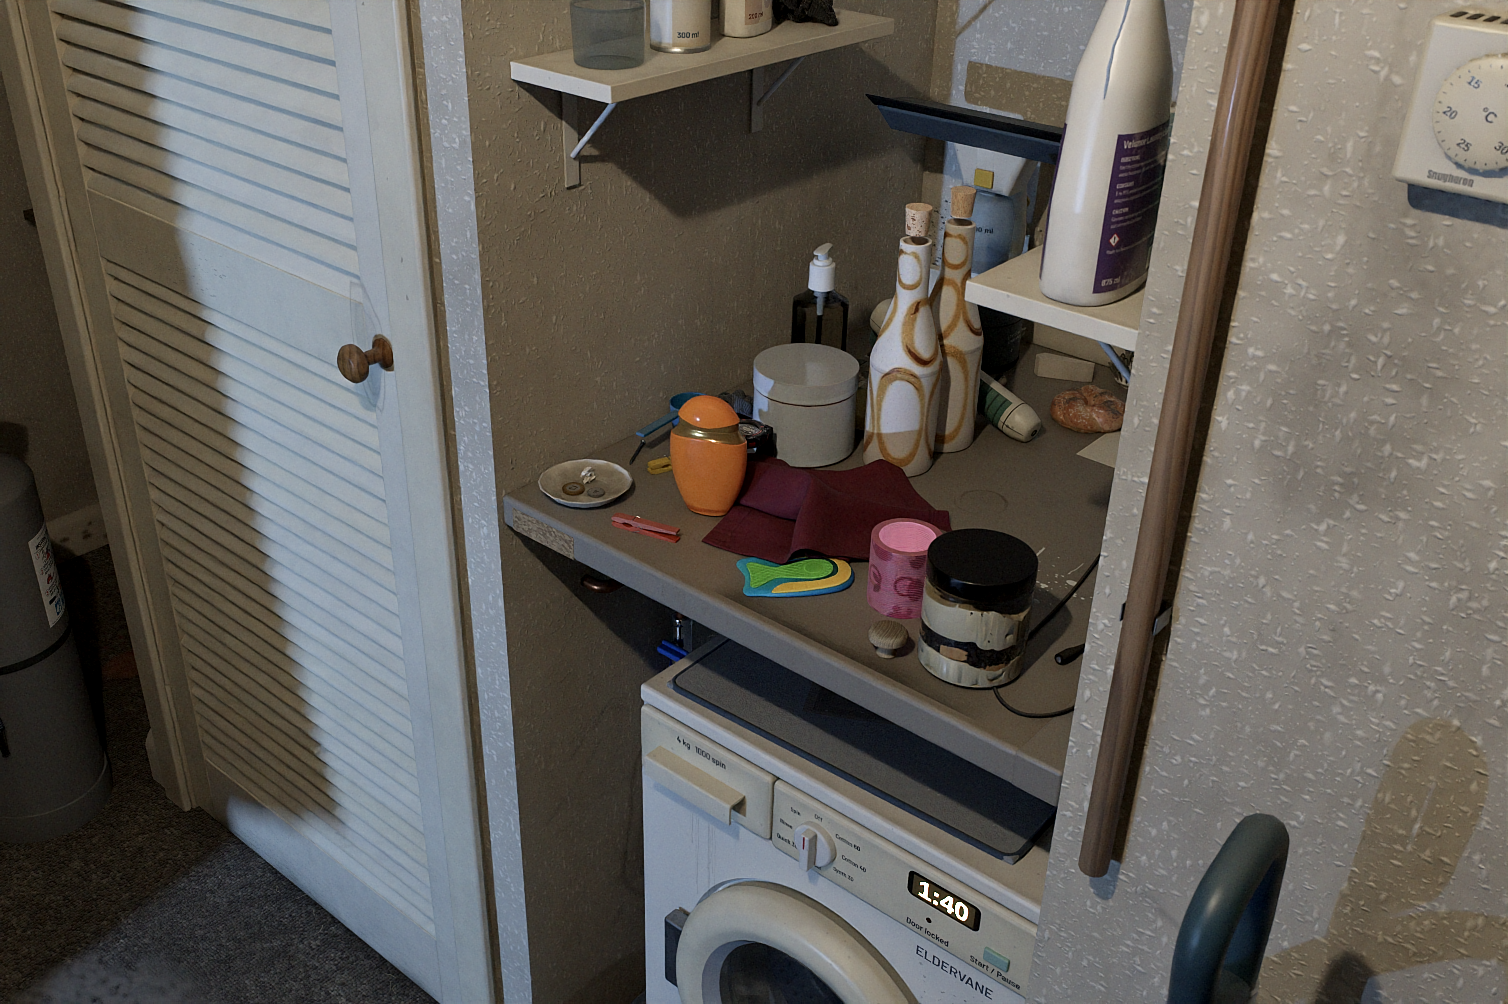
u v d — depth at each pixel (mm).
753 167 1623
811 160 1702
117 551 2143
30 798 2262
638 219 1507
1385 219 806
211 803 2321
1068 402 1646
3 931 2136
